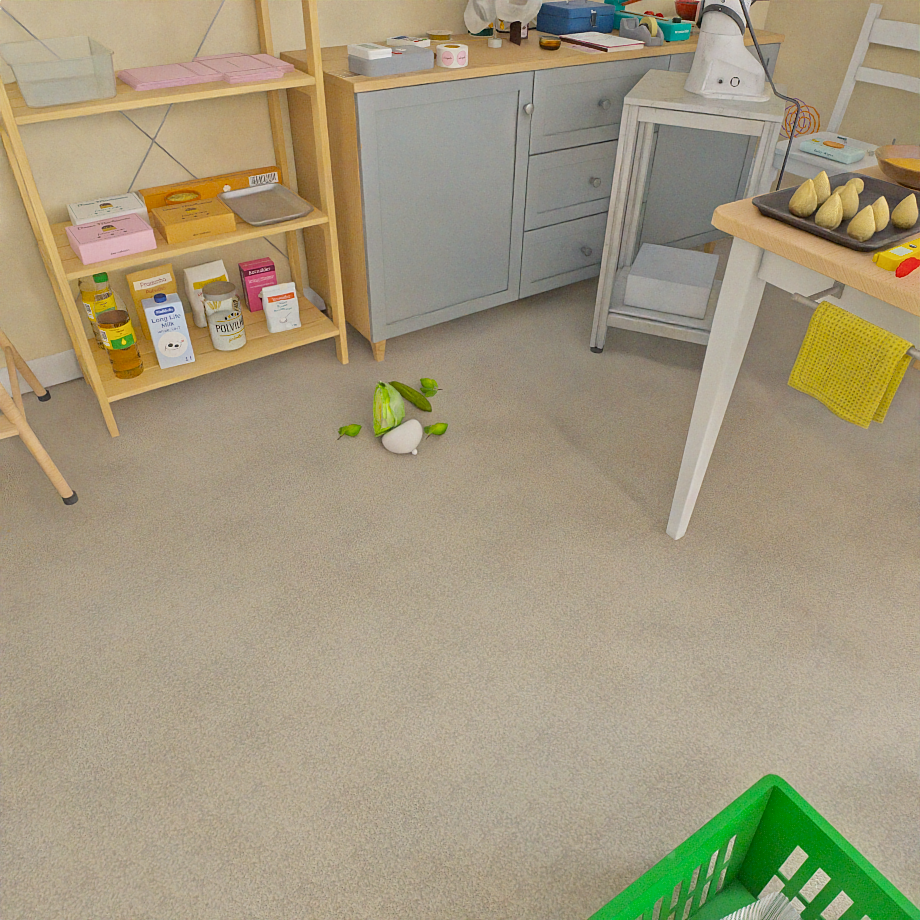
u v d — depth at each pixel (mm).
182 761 1237
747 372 2240
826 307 1064
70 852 1114
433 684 1366
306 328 2156
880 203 1129
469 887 1091
